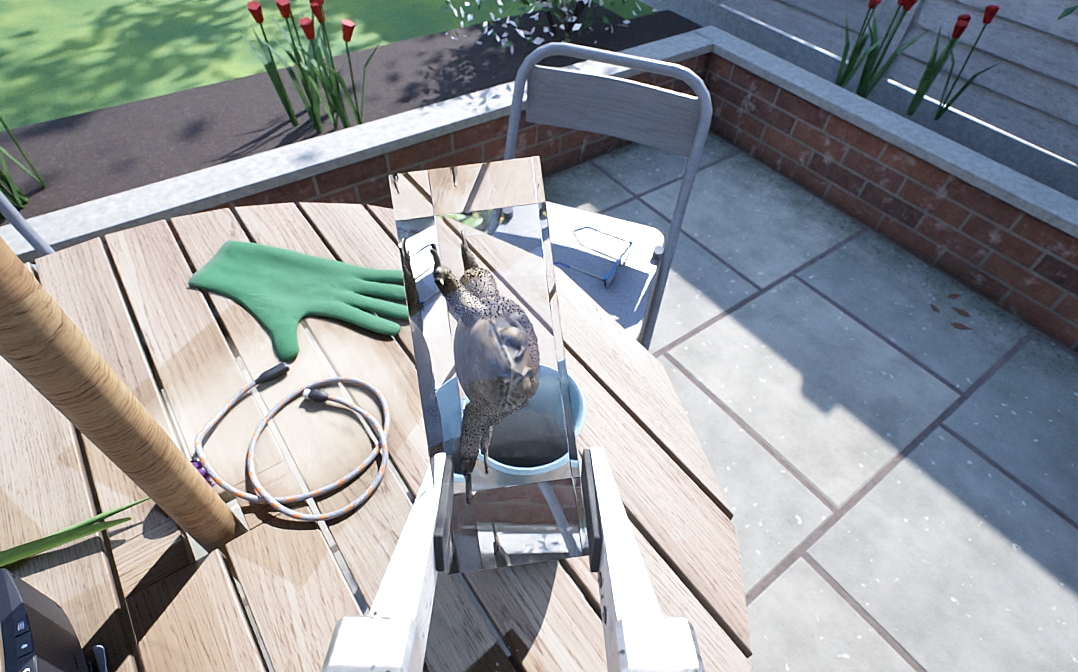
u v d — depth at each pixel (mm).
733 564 538
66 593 492
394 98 2129
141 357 658
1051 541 1338
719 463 1427
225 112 2003
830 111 2018
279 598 498
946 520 1359
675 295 1811
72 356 341
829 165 2119
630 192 2166
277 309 707
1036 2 2068
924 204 1909
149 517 538
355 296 727
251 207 845
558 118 1227
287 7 1656
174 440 592
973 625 1207
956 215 1845
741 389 1581
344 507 547
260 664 465
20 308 306
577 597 512
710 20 3141
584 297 759
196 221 818
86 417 370
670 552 542
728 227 2054
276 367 644
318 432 606
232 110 2014
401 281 753
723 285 1853
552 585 517
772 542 1302
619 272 1191
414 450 599
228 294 725
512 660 496
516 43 2500
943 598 1240
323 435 604
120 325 687
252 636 483
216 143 1875
